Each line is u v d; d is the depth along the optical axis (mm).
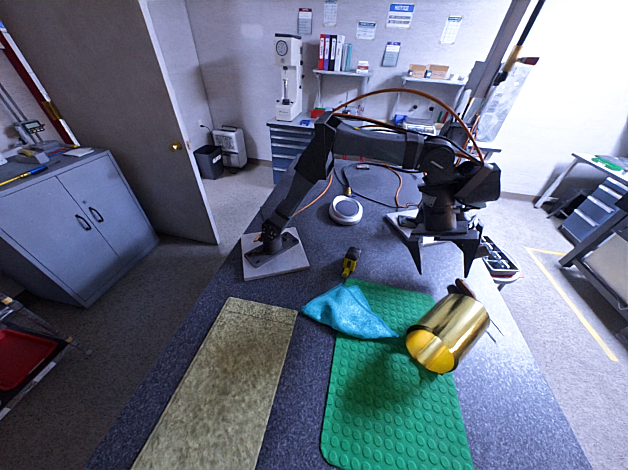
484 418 458
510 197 3150
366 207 1042
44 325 1127
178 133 1462
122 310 1601
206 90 3030
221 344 538
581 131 2523
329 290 675
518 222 2726
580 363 1485
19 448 1053
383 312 628
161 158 1627
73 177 1379
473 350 562
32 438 1081
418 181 1280
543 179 2920
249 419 434
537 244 2419
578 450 427
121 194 1693
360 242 852
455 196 434
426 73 2297
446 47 2299
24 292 1572
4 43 1299
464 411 465
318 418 444
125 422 424
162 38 2287
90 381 1268
